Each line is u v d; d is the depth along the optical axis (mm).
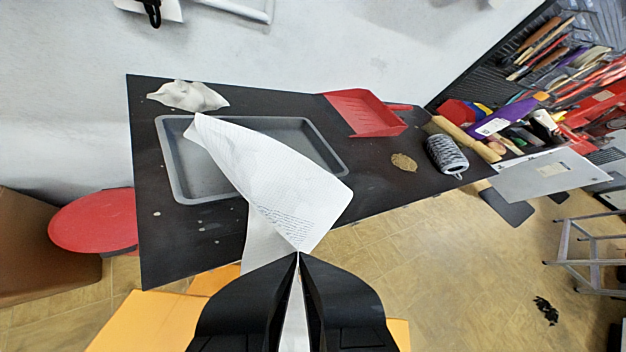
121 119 460
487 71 752
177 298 241
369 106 641
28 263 476
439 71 690
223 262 222
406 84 698
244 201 279
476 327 1119
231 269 877
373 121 581
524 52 705
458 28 535
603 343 1370
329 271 82
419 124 702
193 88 339
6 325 595
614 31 782
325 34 428
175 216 236
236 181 174
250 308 53
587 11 584
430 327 1029
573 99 1580
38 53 306
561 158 1648
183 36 347
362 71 569
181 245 219
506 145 907
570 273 1600
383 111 600
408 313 1035
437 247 1410
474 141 602
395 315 1007
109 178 650
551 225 2235
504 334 1151
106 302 694
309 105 518
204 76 428
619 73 1280
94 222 506
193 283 800
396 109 602
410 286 1140
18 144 435
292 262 102
